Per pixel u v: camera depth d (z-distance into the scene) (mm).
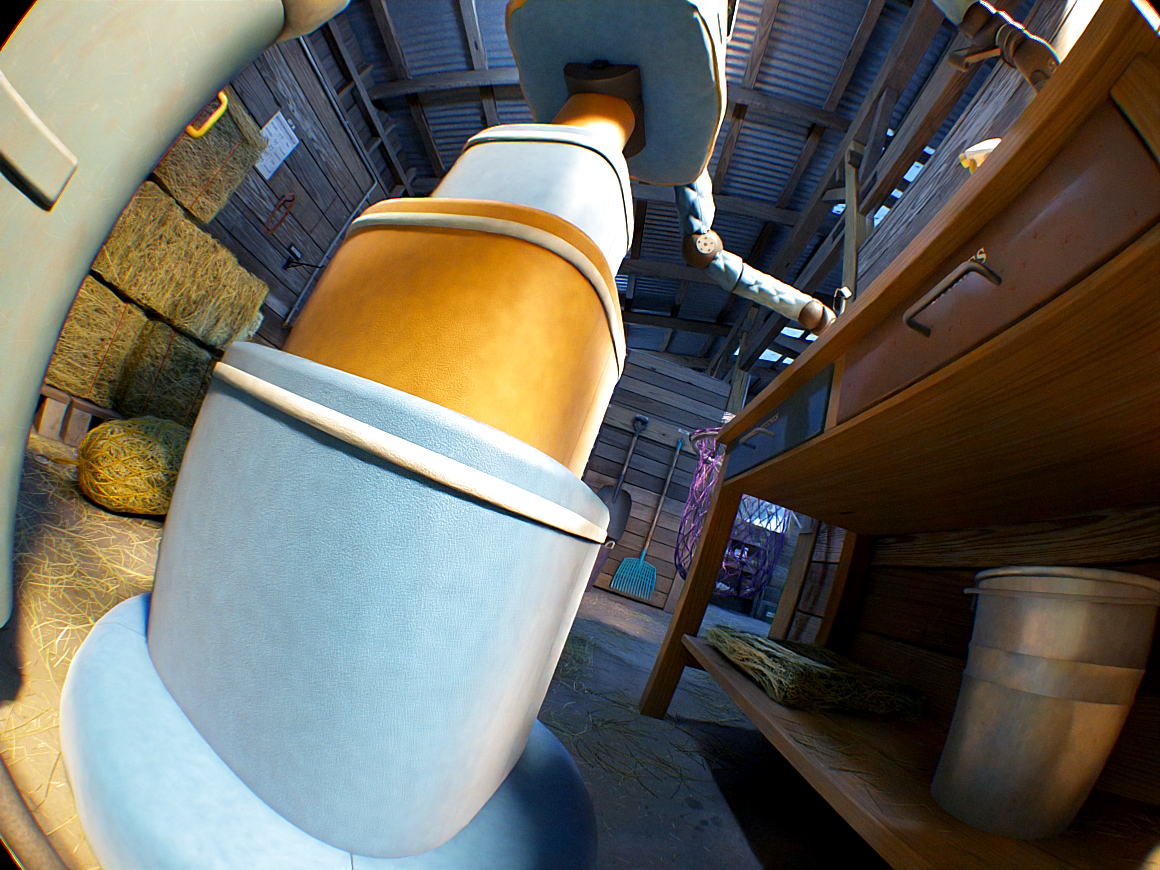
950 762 245
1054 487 378
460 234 270
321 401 204
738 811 588
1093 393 210
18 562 196
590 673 1276
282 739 159
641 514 3942
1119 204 93
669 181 611
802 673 585
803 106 2177
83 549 384
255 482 199
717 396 4184
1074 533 415
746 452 1015
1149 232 72
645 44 371
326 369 214
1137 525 266
